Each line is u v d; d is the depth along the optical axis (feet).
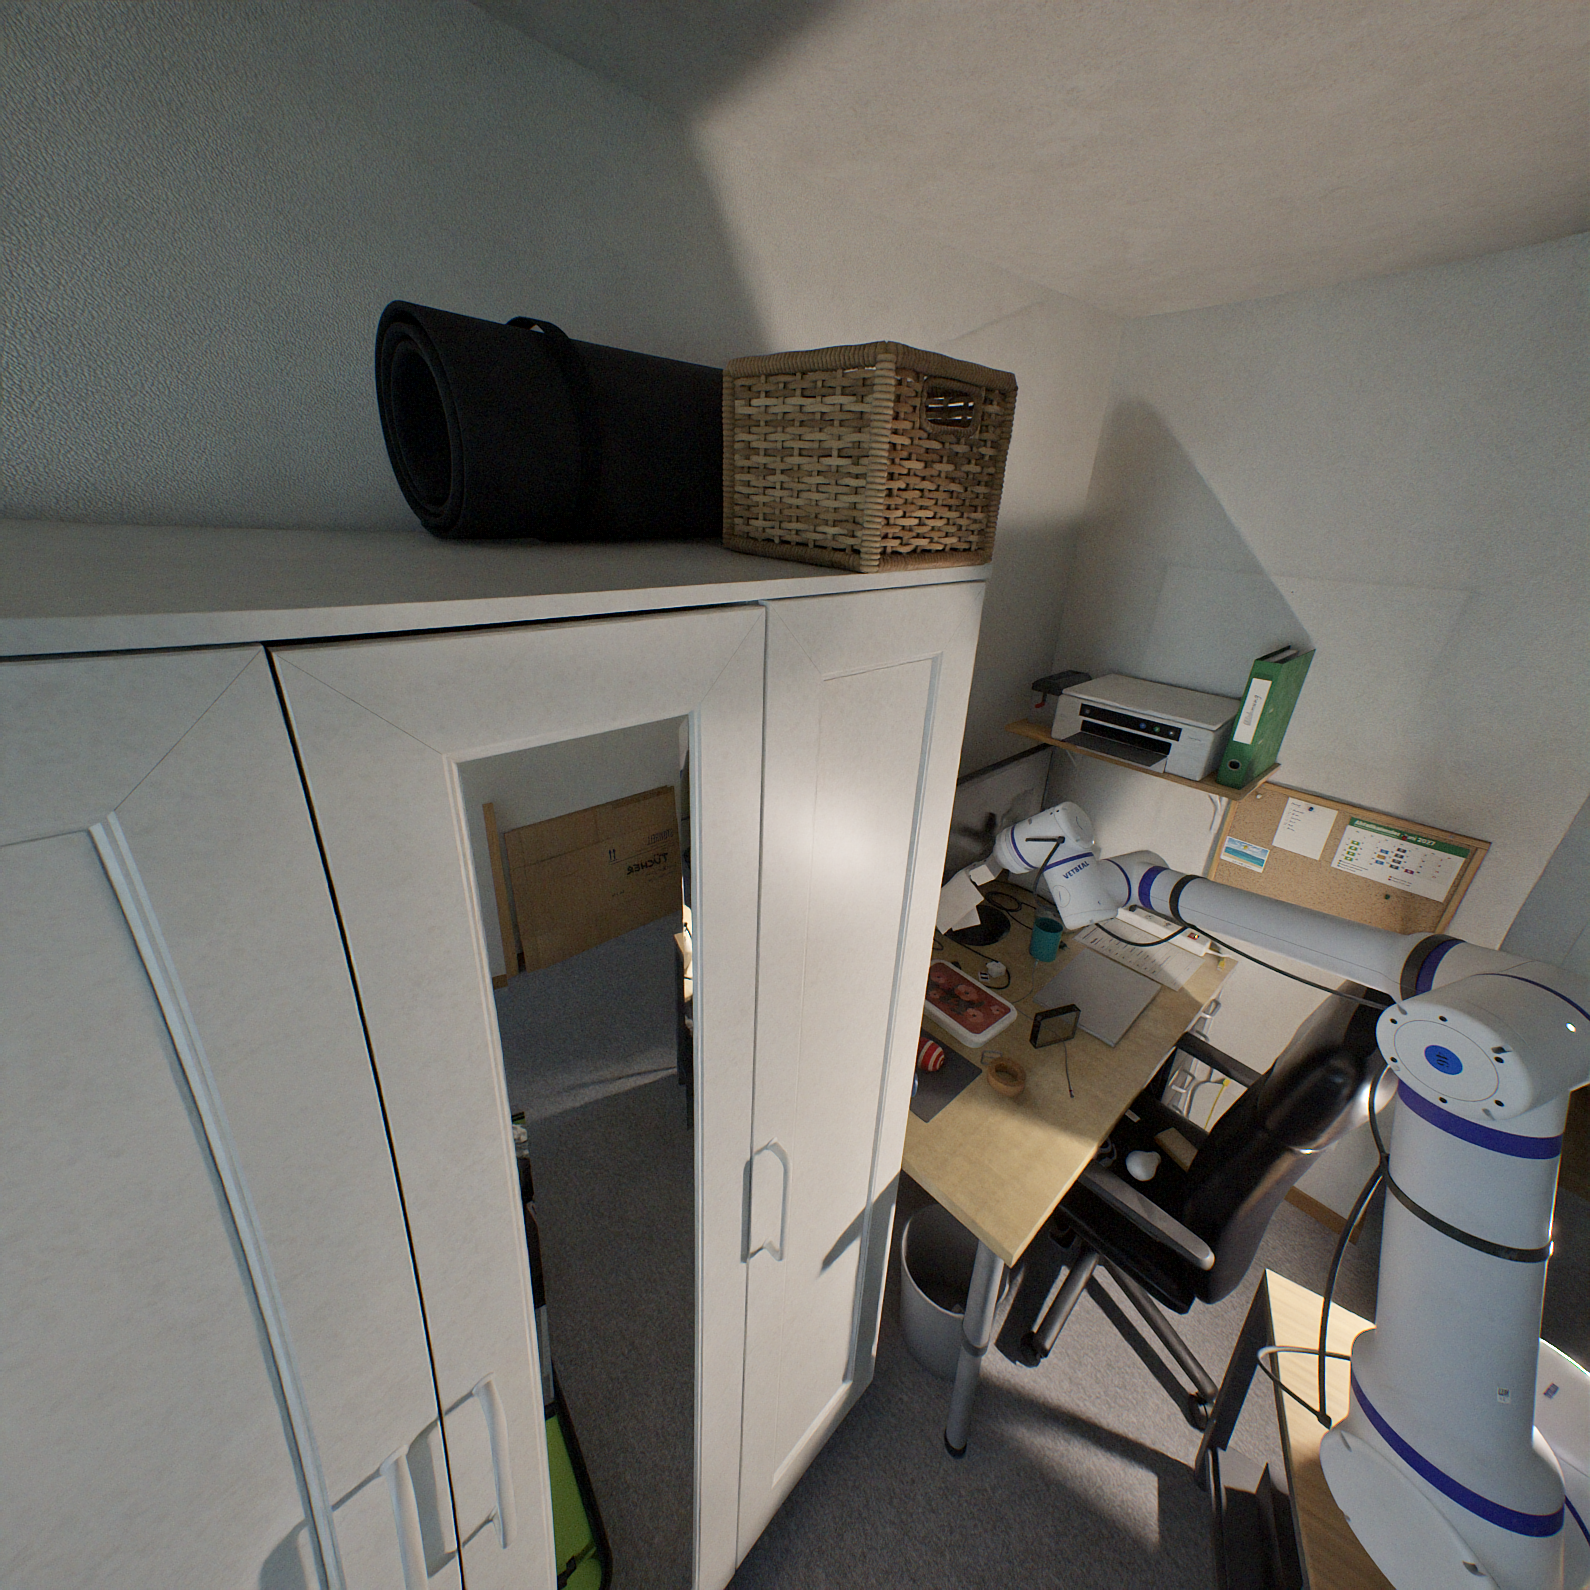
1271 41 2.660
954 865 6.193
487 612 1.628
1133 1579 4.810
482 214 2.839
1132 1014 5.852
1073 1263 6.428
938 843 3.502
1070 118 3.095
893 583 2.602
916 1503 4.991
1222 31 2.598
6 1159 1.427
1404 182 3.761
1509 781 5.285
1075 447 6.433
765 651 2.292
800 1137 3.524
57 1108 1.445
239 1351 1.865
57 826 1.288
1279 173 3.599
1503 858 5.411
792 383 2.476
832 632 2.471
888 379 2.198
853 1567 4.733
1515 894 5.421
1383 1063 3.280
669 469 2.819
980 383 2.528
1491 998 2.616
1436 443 5.138
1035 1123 4.866
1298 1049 4.244
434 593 1.634
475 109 2.745
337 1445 2.139
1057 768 7.789
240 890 1.487
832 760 2.742
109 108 2.228
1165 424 6.251
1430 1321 2.832
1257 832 6.461
